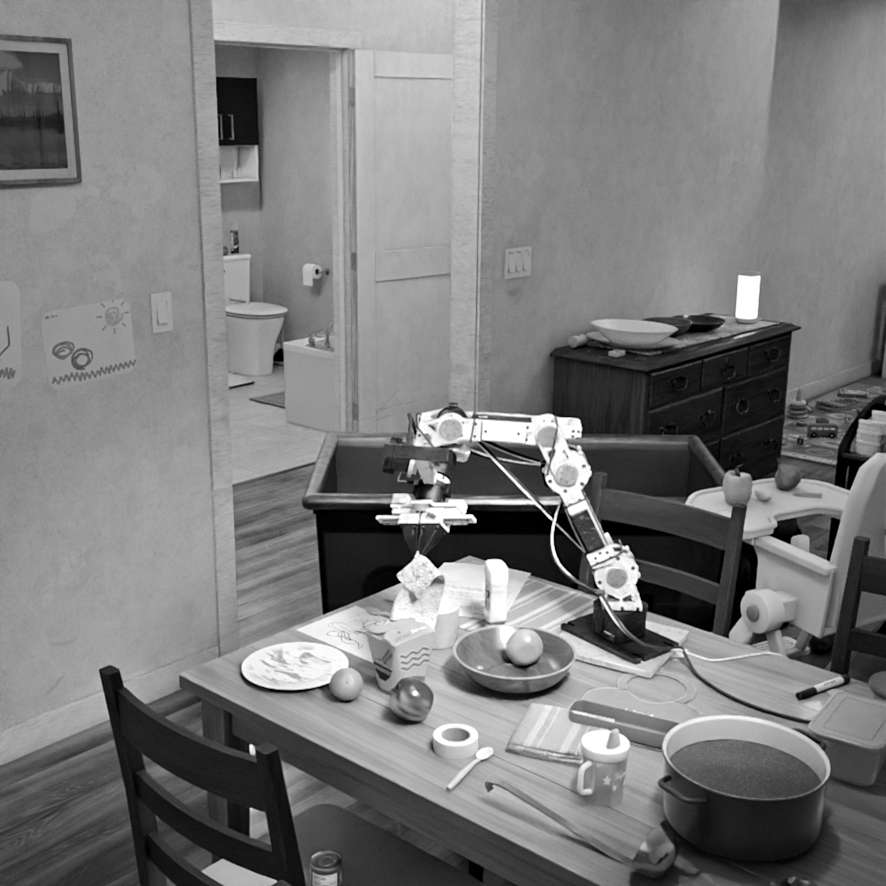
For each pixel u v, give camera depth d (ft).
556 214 15.993
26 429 10.725
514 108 14.941
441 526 7.375
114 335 11.218
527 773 6.419
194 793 10.700
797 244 23.839
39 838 10.047
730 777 5.931
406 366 21.169
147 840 6.590
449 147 20.807
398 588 8.849
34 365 10.667
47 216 10.499
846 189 25.043
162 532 12.063
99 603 11.656
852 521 9.297
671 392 16.032
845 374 26.704
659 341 16.201
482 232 14.849
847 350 26.645
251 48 27.510
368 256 20.058
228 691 7.278
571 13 15.439
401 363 21.075
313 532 17.224
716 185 18.982
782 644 9.683
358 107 19.303
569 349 16.312
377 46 19.623
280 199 28.022
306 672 7.493
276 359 28.308
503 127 14.851
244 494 18.871
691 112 18.029
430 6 20.362
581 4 15.559
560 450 7.475
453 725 6.743
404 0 19.887
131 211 11.115
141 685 12.173
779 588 9.948
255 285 28.858
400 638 7.131
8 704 11.115
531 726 6.808
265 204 28.400
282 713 7.021
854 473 14.097
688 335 17.338
